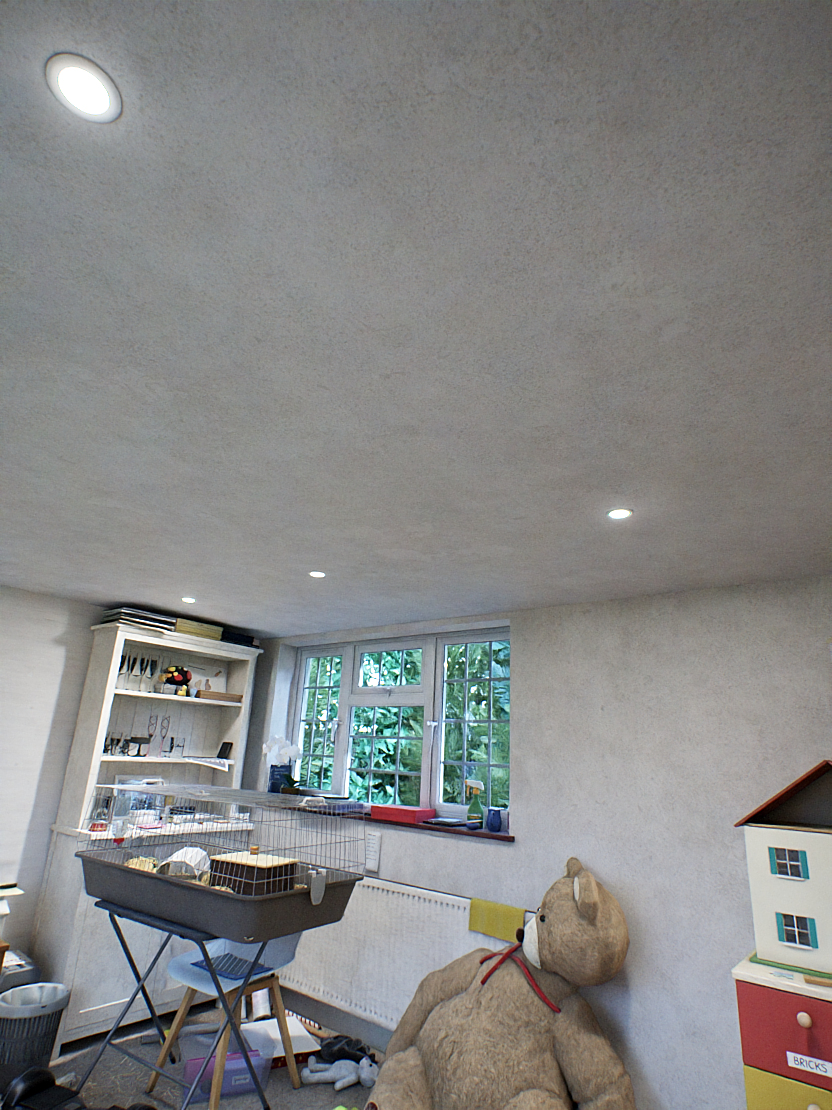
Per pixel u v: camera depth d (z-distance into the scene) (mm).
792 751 2280
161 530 2265
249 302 1079
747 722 2396
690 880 2373
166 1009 3139
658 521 1941
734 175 803
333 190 855
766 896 1943
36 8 659
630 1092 2133
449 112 743
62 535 2380
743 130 746
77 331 1180
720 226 879
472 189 842
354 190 853
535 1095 2104
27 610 3318
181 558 2595
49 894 3098
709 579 2501
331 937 3253
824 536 1991
